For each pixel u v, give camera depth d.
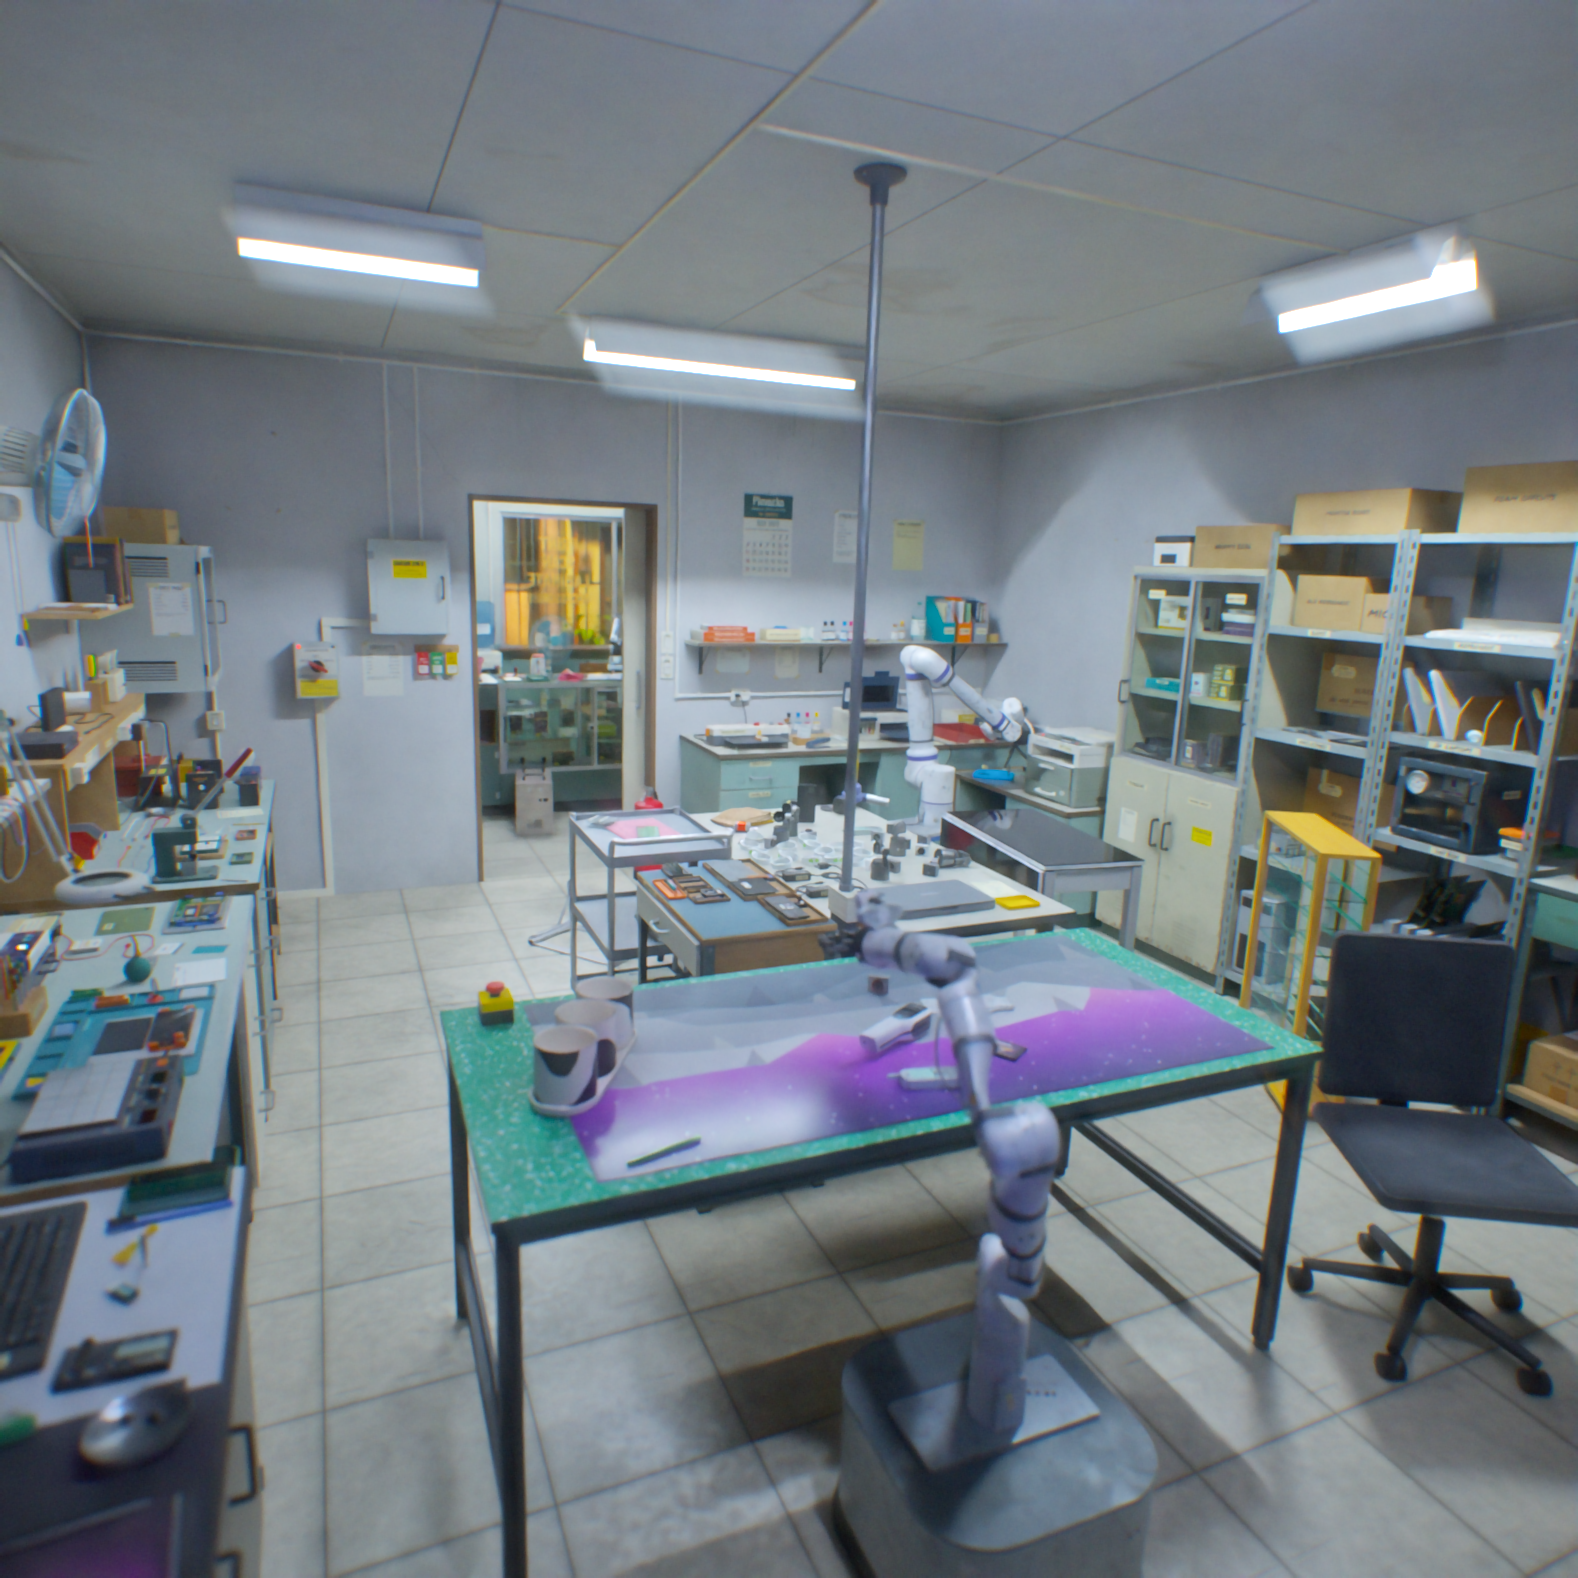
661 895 3.054
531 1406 2.211
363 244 2.882
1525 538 3.277
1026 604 6.328
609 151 2.481
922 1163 3.162
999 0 1.766
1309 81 2.015
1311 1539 1.965
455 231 3.006
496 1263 1.656
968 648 6.681
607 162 2.551
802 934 2.837
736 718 6.135
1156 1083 2.112
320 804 5.314
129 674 4.265
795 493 6.001
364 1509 1.961
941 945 1.677
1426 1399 2.312
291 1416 2.165
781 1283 2.614
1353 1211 2.994
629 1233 2.788
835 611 6.253
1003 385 5.442
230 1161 2.704
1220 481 4.931
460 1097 1.974
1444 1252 2.824
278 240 2.796
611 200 2.822
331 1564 1.853
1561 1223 2.243
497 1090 1.996
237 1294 1.437
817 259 3.304
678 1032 2.259
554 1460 2.081
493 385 5.244
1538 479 3.307
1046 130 2.280
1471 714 3.567
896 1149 1.882
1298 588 4.167
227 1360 1.312
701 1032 2.263
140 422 4.689
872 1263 2.701
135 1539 1.067
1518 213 2.687
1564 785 3.629
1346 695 4.191
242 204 2.770
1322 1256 2.790
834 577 6.206
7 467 2.859
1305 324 3.317
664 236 3.121
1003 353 4.639
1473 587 3.867
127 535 4.211
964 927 3.037
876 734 6.023
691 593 5.873
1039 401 5.915
